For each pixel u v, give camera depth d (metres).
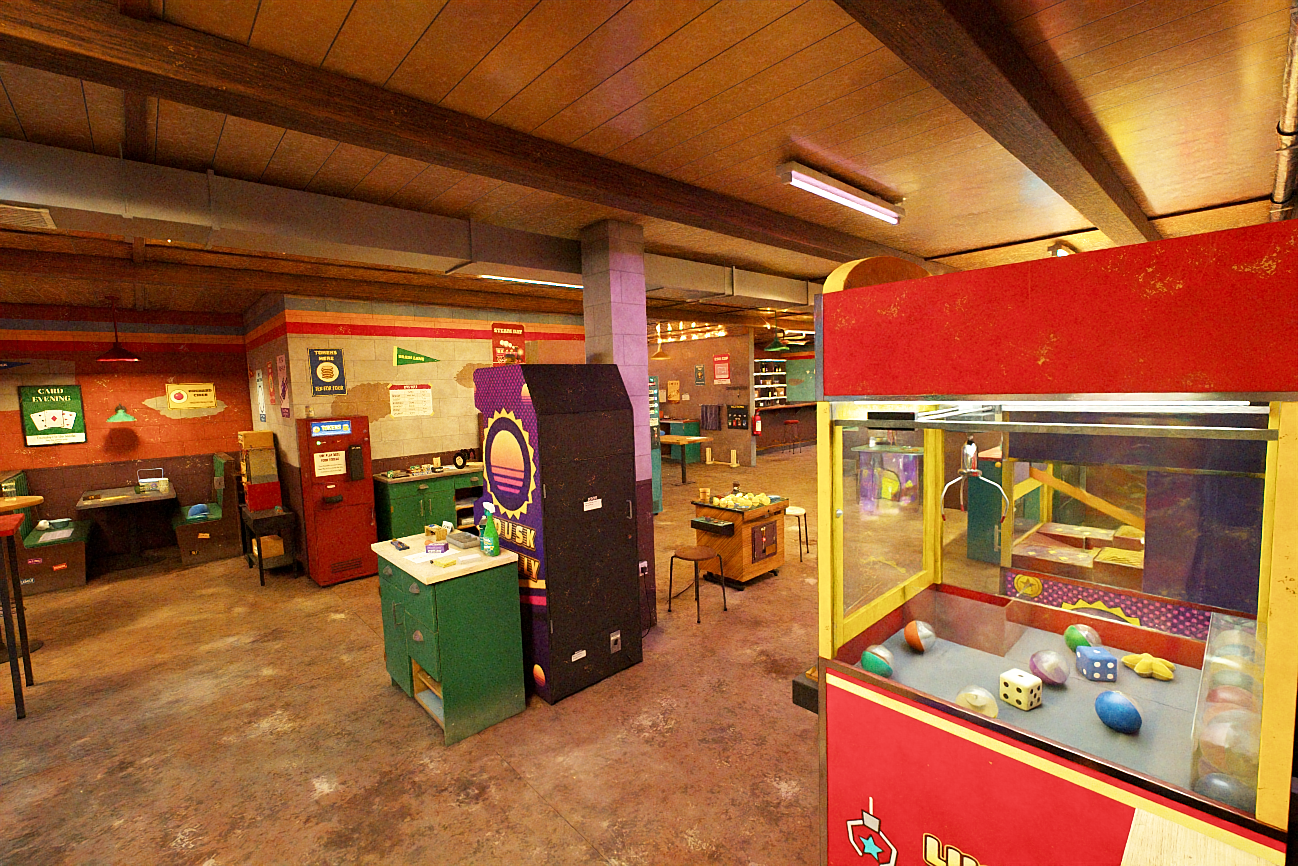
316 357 5.142
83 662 3.647
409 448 5.744
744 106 2.123
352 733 2.786
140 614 4.439
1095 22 1.678
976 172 2.908
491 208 3.217
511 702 2.881
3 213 2.173
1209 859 0.874
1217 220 4.040
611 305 3.546
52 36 1.383
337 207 2.802
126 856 2.075
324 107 1.790
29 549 4.966
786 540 5.865
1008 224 3.959
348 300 5.307
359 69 1.791
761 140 2.430
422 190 2.890
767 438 12.813
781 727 2.716
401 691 3.163
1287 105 2.035
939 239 4.333
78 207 2.187
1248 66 1.955
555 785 2.374
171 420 6.473
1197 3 1.605
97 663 3.626
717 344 11.310
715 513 4.584
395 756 2.599
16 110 1.961
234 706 3.066
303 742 2.727
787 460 11.631
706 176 2.834
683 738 2.658
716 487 8.938
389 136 1.943
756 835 2.076
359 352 5.389
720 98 2.057
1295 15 1.519
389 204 3.087
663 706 2.928
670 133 2.332
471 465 5.726
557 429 2.926
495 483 3.236
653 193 2.769
